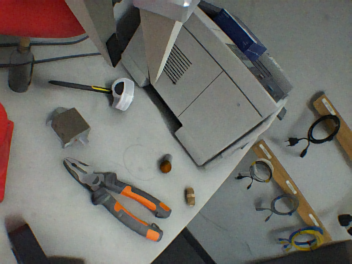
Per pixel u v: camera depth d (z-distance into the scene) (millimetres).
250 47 462
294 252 902
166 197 389
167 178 417
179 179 433
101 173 341
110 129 403
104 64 499
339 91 638
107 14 131
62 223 259
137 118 462
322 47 631
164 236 339
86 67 457
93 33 134
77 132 323
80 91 409
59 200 274
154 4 82
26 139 291
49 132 322
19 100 316
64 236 250
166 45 114
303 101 725
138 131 443
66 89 391
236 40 479
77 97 397
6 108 294
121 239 295
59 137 327
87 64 464
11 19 106
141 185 373
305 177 792
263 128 372
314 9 607
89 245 263
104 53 158
